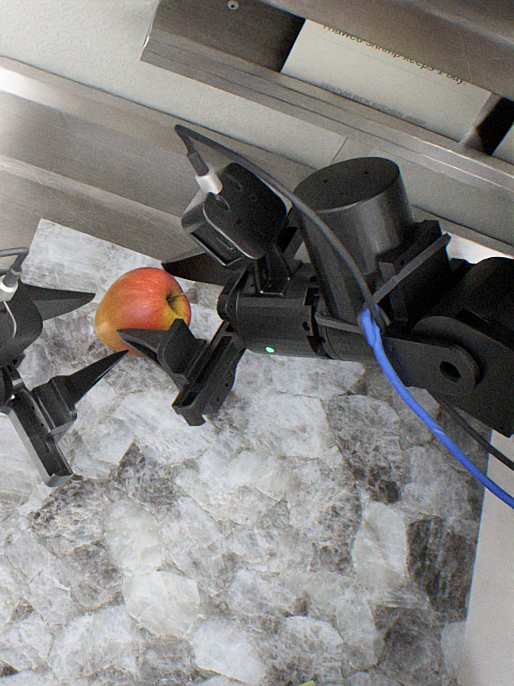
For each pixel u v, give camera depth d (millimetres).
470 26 425
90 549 881
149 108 958
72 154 998
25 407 764
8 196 1018
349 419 967
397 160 927
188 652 855
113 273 997
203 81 851
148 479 915
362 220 627
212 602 876
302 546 907
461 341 603
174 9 866
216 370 728
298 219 655
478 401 617
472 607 905
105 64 942
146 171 987
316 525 918
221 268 807
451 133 838
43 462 747
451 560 920
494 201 928
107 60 938
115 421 934
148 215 1028
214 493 918
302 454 945
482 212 943
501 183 837
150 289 805
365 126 836
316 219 578
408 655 877
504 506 951
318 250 651
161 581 878
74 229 1013
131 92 960
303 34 815
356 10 436
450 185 930
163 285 811
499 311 599
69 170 1017
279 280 712
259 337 725
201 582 882
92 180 1019
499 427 614
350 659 869
